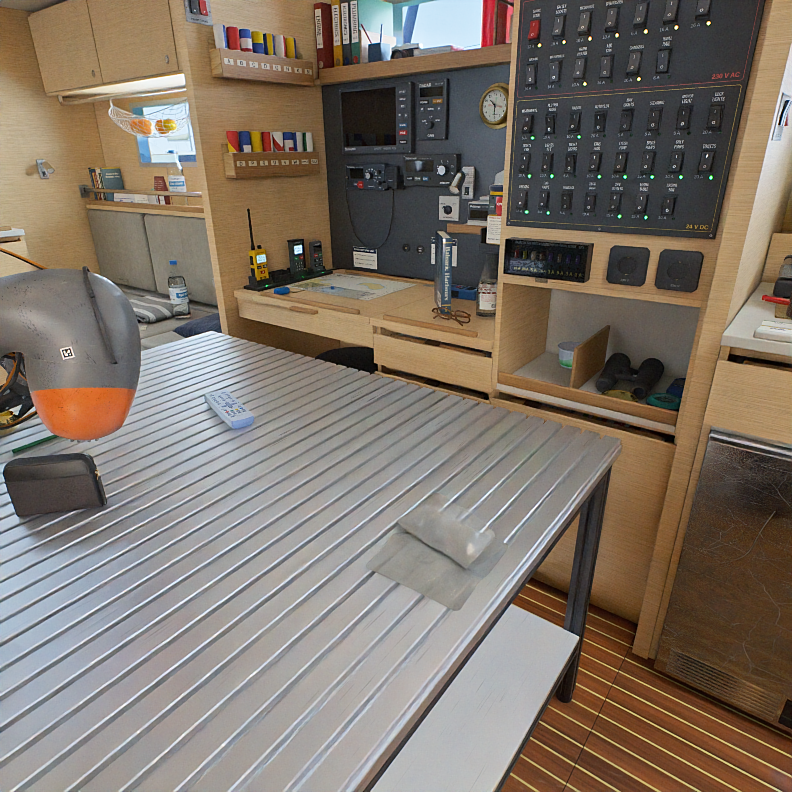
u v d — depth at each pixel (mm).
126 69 2695
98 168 3428
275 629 677
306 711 577
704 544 1223
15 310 657
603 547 1526
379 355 1794
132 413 1257
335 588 739
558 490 943
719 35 1010
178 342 1731
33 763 532
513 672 1191
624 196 1195
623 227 1217
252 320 2238
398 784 984
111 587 748
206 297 3038
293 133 2149
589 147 1204
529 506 902
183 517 891
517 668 1200
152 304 2957
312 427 1176
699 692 1399
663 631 1359
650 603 1427
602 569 1552
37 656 646
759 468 1104
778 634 1191
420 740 1057
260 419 1216
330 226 2450
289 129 2162
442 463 1040
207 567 781
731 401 1116
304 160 2181
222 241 2042
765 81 952
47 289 672
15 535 855
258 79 1936
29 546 830
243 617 702
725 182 1078
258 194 2119
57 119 3304
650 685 1419
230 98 1933
